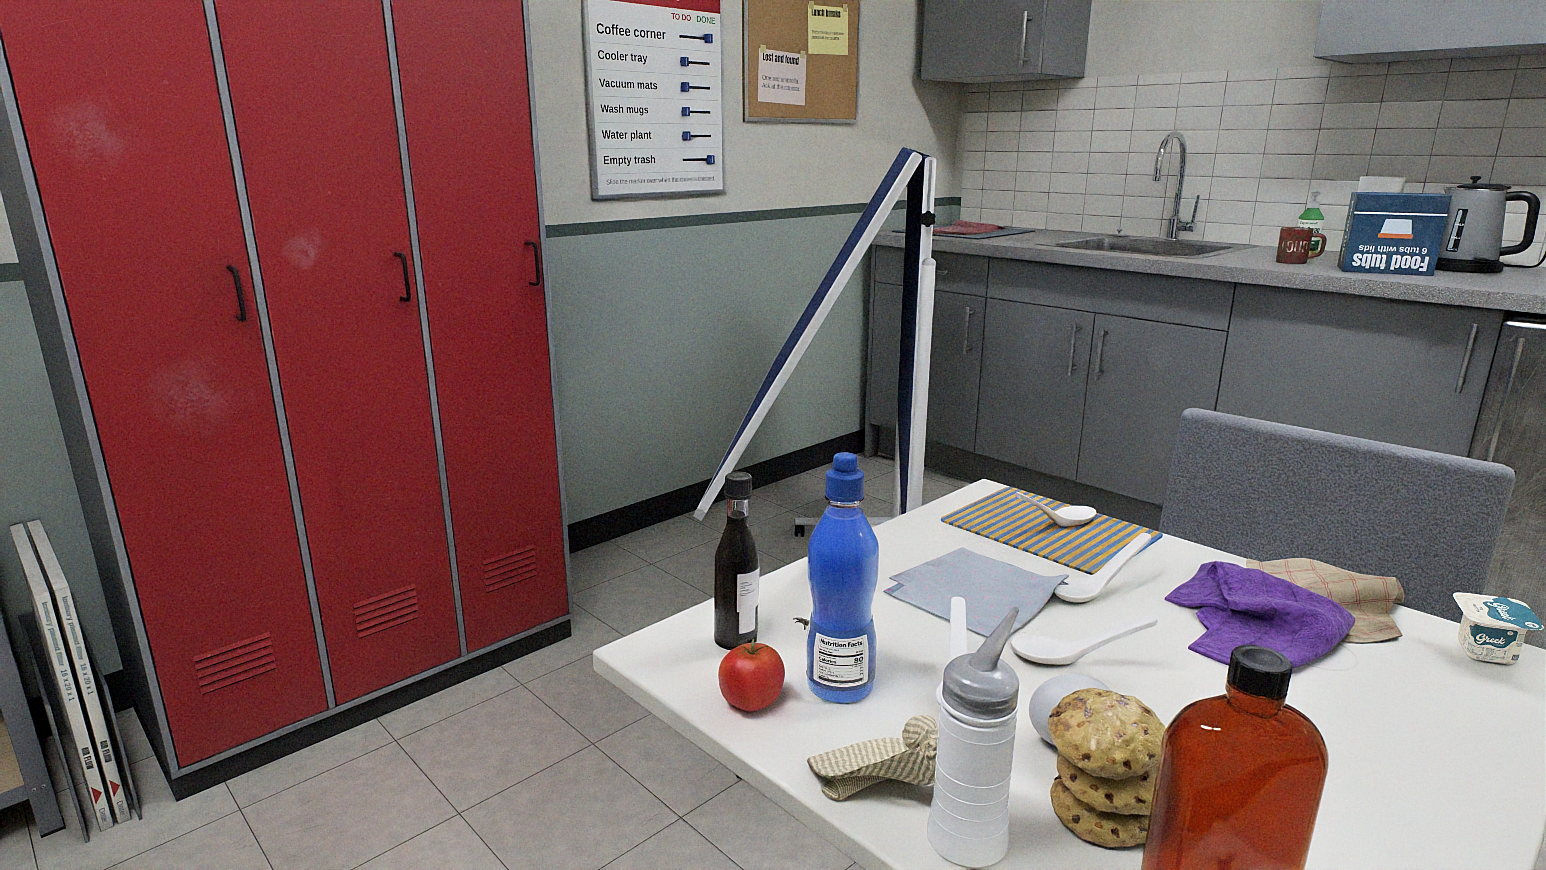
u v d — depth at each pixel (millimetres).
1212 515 1492
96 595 1959
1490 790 724
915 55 3417
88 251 1455
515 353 2028
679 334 2926
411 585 1979
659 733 1965
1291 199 2862
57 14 1364
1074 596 1001
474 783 1812
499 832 1684
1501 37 2178
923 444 1526
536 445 2121
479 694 2103
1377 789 725
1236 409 2573
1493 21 2182
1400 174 2643
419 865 1607
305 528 1797
